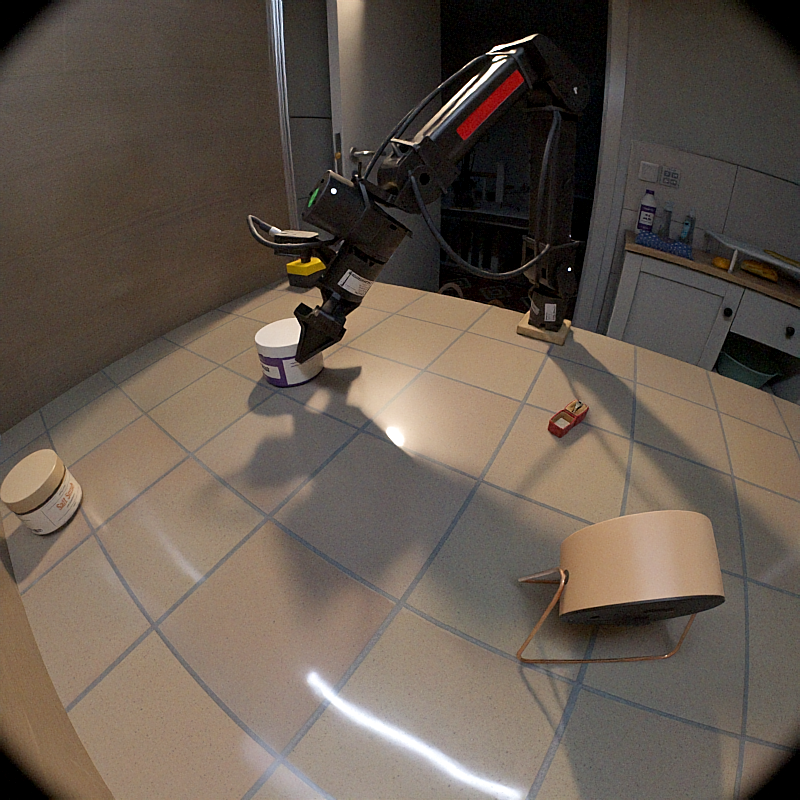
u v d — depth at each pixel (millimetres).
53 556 239
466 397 441
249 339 588
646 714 151
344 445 377
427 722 169
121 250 497
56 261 401
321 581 254
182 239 596
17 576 213
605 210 1280
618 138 1078
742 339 1168
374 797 131
